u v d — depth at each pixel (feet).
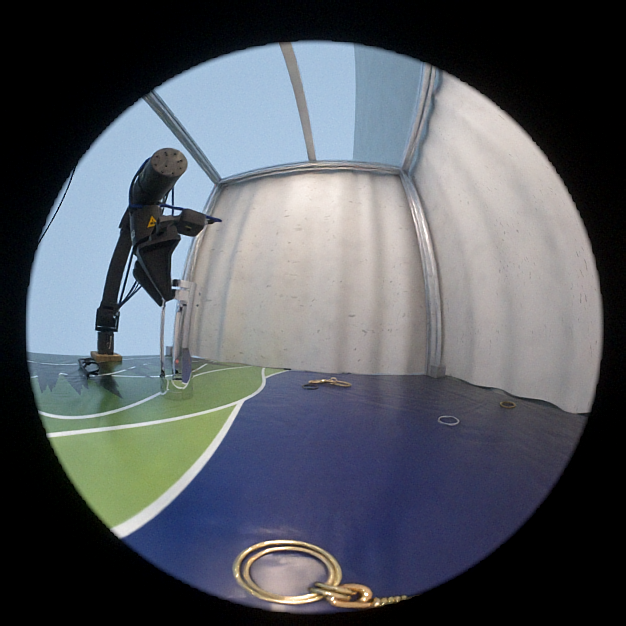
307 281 2.041
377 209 2.012
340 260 1.941
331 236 2.015
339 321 1.889
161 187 0.393
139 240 0.455
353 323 1.921
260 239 2.180
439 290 1.724
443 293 1.665
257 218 2.187
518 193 0.323
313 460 0.388
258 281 2.110
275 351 1.970
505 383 0.712
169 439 0.332
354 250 1.983
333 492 0.263
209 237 2.263
